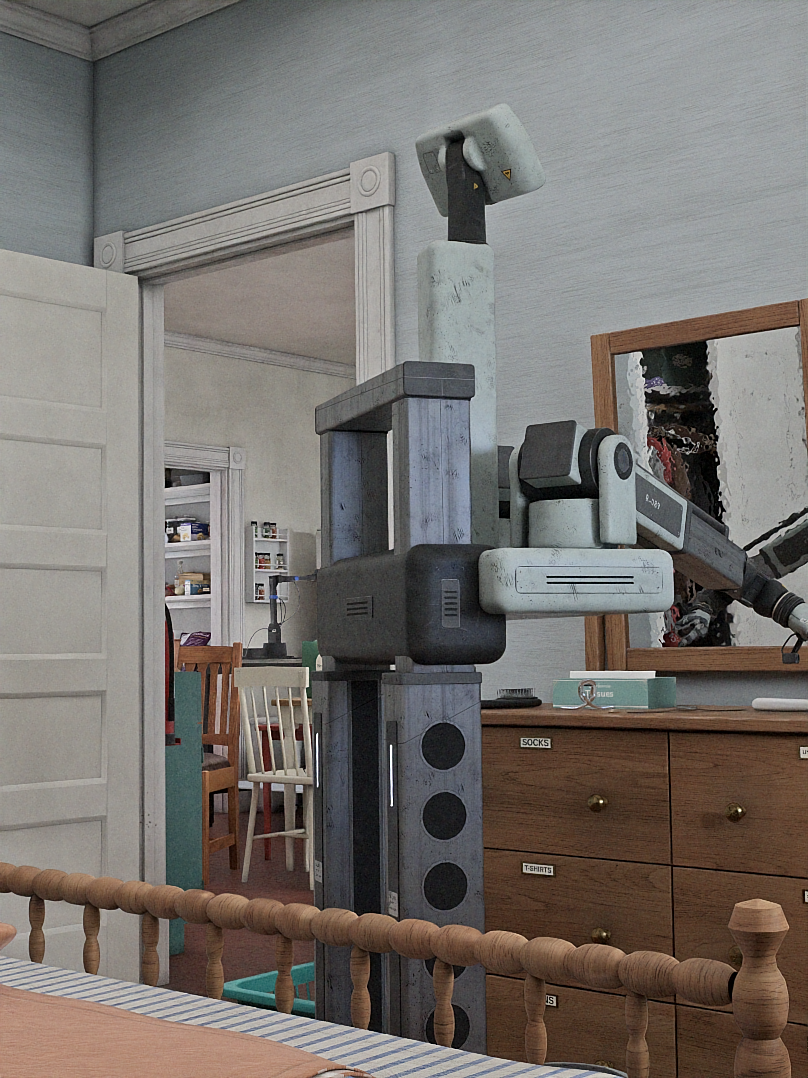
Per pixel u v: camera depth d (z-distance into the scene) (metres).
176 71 4.490
